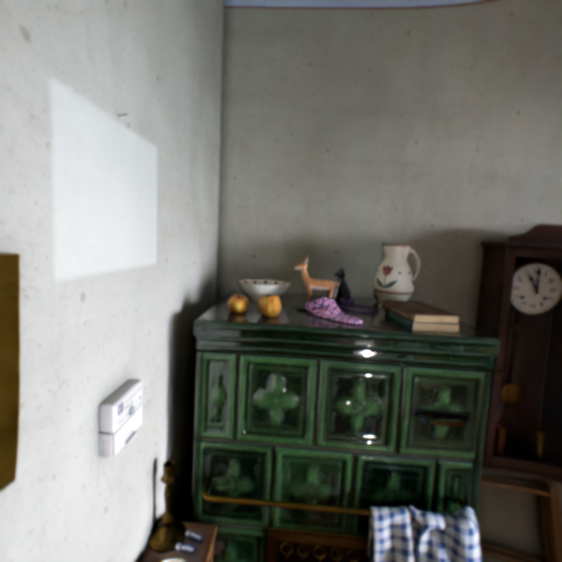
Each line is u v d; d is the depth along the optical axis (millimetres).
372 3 1406
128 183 694
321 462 949
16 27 420
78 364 559
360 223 1494
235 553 990
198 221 1204
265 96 1465
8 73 405
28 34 435
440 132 1440
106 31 591
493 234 1467
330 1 1414
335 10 1416
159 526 923
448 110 1429
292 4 1424
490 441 1387
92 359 599
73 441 556
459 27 1398
